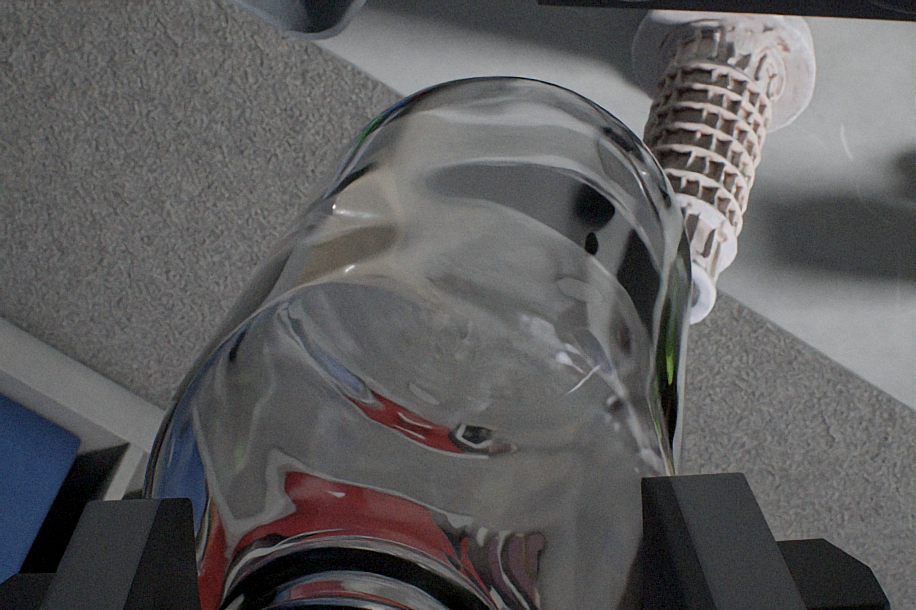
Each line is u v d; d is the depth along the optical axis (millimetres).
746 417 1472
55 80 1398
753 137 474
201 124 1389
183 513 115
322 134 1358
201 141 1404
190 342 1620
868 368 602
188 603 115
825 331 595
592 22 522
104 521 113
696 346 1422
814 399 1430
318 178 1398
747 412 1467
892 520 1523
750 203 559
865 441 1452
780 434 1476
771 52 494
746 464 1521
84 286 1602
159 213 1489
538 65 541
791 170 544
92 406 1683
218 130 1389
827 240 562
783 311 593
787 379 1421
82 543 109
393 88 567
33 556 1935
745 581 101
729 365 1428
